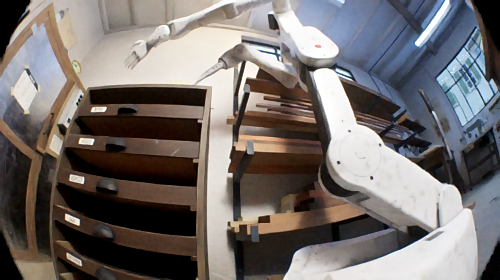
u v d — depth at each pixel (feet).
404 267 0.404
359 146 1.081
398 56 7.172
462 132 4.022
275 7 2.201
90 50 4.173
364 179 0.978
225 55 2.562
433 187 0.739
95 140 1.358
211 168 3.527
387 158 0.978
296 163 3.024
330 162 1.112
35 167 1.037
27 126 0.791
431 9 2.623
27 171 0.786
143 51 2.056
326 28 6.369
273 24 2.743
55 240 0.670
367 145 1.065
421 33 4.294
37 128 1.100
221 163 3.633
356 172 1.015
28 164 0.833
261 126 3.965
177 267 1.905
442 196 0.618
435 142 6.431
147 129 1.920
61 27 1.701
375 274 0.497
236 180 3.178
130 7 4.437
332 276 0.675
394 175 0.912
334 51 1.557
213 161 3.607
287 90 4.443
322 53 1.578
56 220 0.793
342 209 2.298
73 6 1.679
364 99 4.688
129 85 1.776
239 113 3.235
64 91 1.794
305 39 1.753
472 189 2.451
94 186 1.165
